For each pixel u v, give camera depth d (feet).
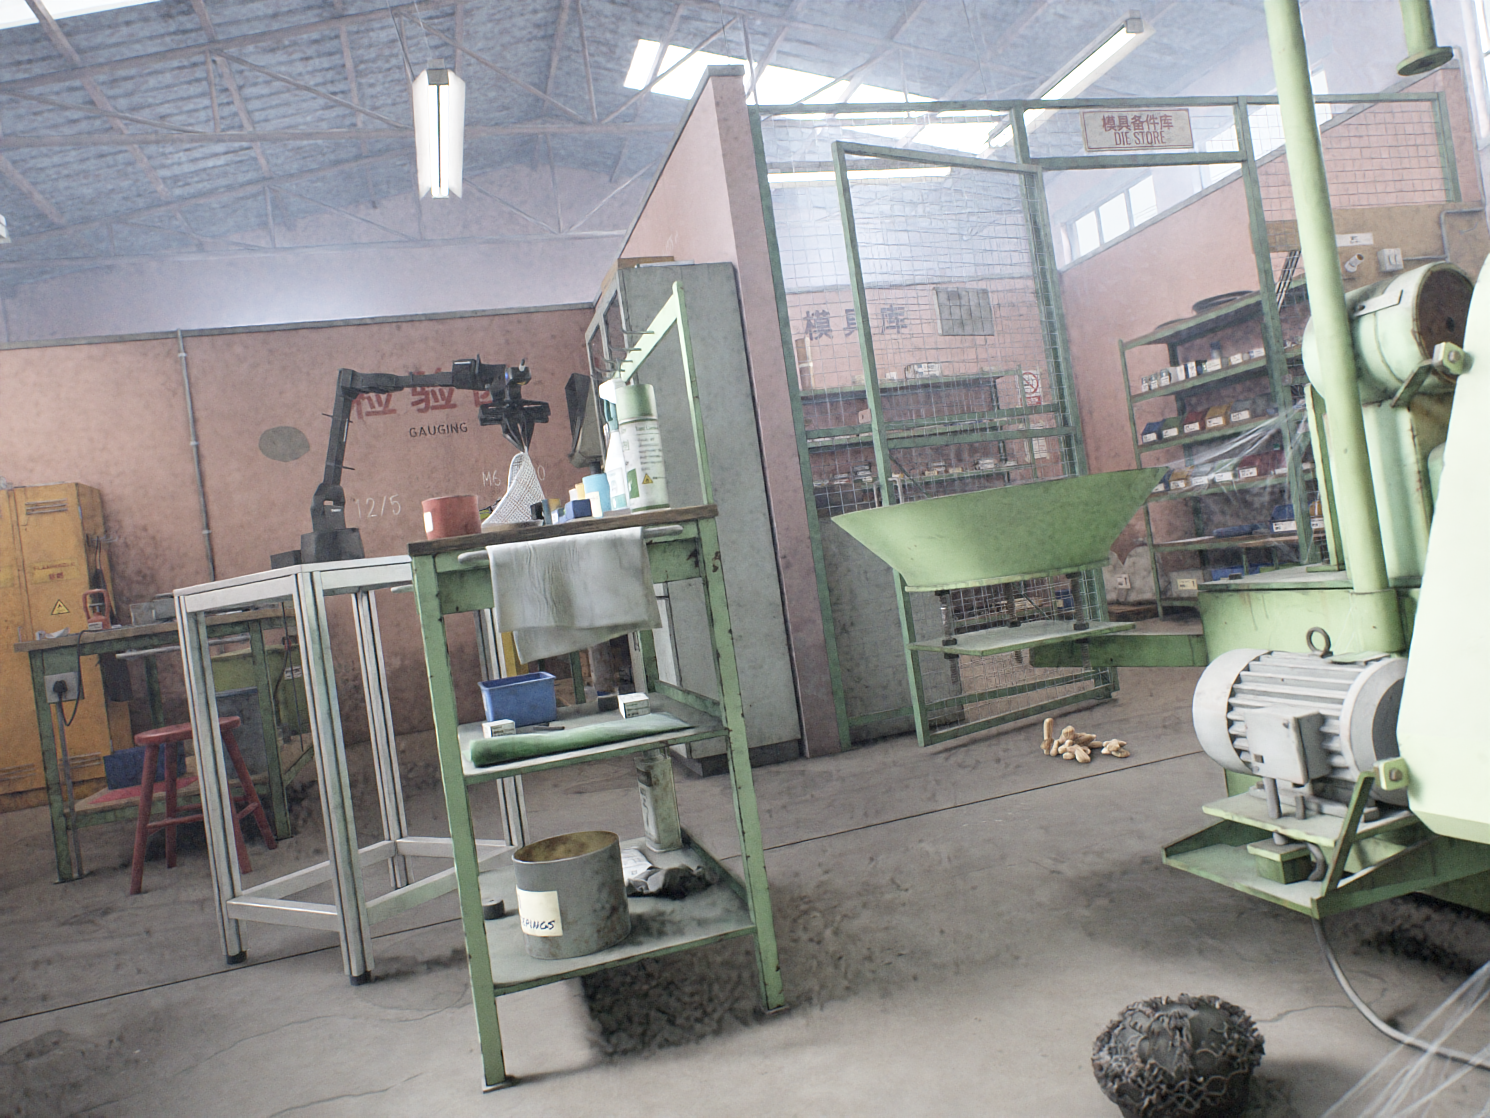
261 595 7.001
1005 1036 4.815
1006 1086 4.385
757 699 11.947
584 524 5.267
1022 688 12.811
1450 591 3.992
